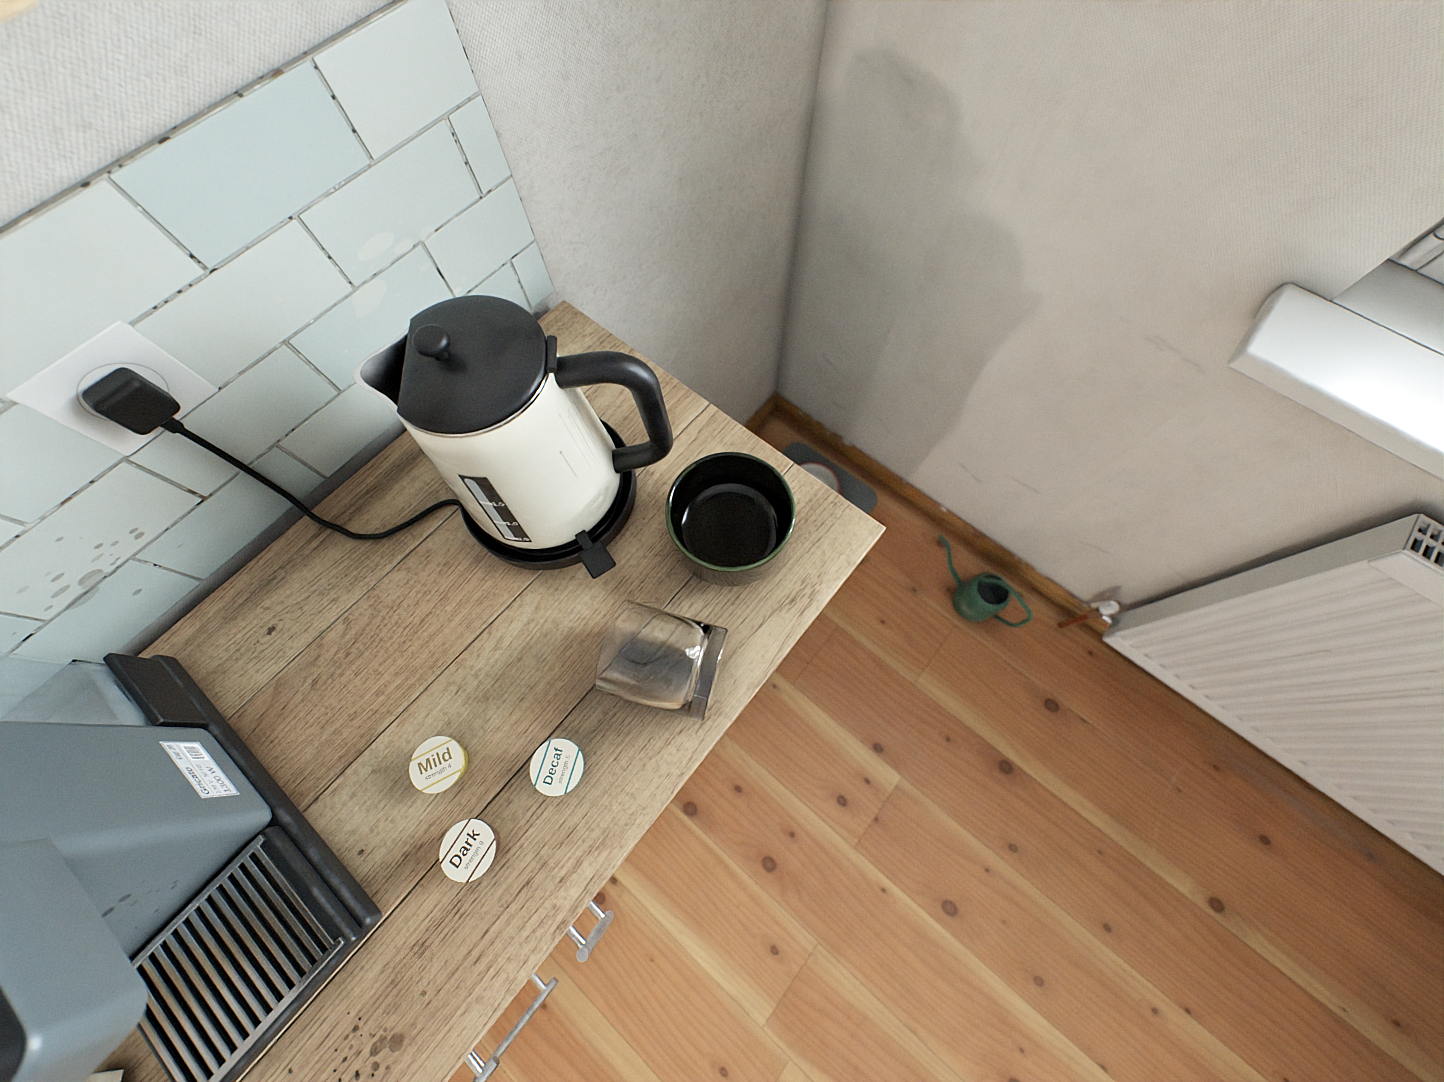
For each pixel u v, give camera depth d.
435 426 0.375
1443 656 0.776
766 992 1.153
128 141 0.347
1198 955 1.165
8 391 0.367
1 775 0.315
